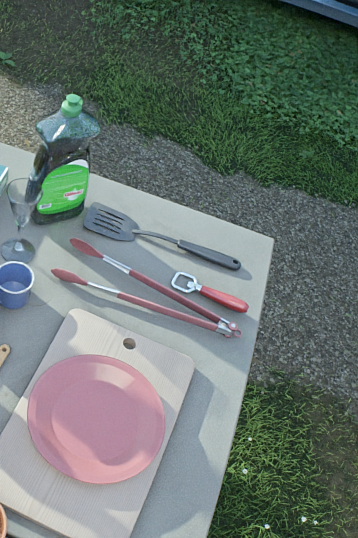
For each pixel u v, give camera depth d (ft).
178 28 10.455
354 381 5.934
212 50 10.085
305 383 5.912
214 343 3.015
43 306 3.117
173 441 2.655
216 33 10.451
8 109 8.589
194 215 3.606
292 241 7.228
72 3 10.848
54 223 3.501
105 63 9.553
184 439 2.663
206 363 2.935
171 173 7.908
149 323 3.079
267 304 6.571
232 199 7.654
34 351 2.939
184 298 3.100
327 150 8.484
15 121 8.432
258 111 8.936
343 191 7.892
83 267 3.299
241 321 3.111
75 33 10.122
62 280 3.234
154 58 9.759
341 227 7.442
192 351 2.978
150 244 3.434
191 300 3.188
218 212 7.483
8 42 9.803
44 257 3.331
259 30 10.375
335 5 9.735
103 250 3.387
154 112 8.768
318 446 5.440
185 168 7.992
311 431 5.549
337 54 10.183
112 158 8.033
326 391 5.852
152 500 2.468
